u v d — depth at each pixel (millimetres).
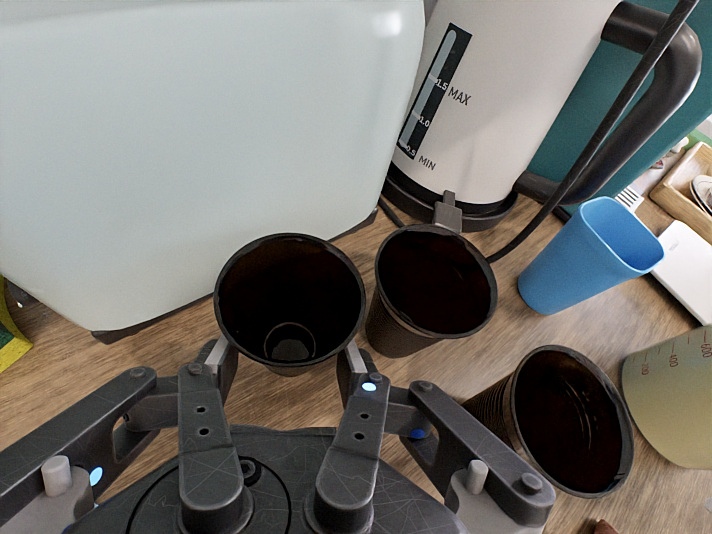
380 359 218
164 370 189
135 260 138
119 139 94
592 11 159
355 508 51
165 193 122
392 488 65
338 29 113
